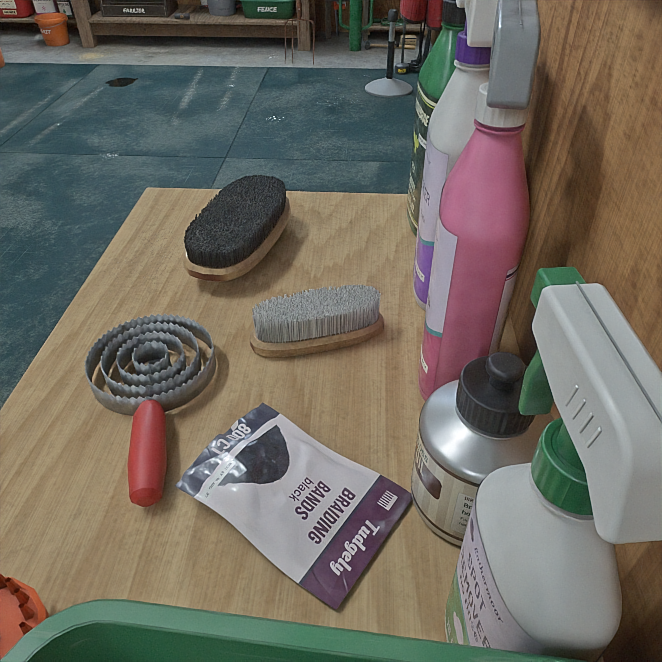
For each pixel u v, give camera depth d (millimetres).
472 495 350
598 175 371
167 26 4310
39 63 4112
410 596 368
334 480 420
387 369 524
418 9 3542
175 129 3188
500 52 320
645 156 309
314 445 449
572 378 196
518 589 233
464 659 219
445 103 483
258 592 370
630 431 168
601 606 223
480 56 456
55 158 2904
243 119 3302
